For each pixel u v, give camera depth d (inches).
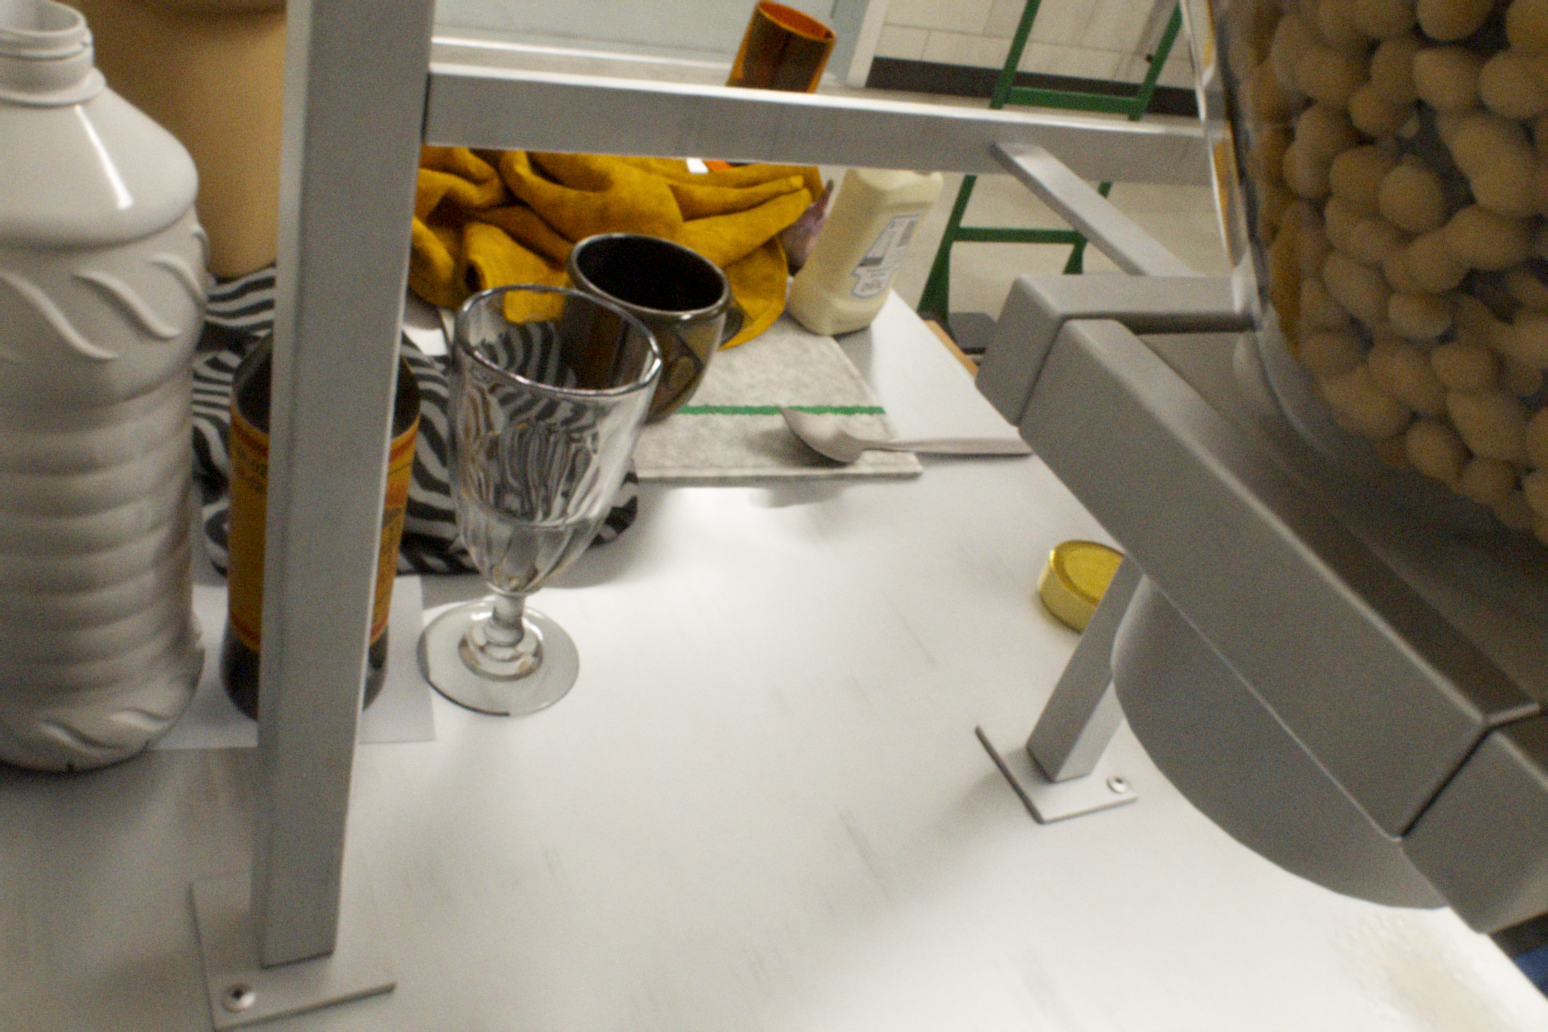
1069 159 14.14
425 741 20.63
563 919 18.77
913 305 118.64
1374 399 7.78
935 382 33.96
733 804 21.23
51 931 16.72
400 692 21.26
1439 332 7.21
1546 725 6.98
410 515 23.33
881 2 156.08
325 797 15.36
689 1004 18.23
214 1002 16.39
